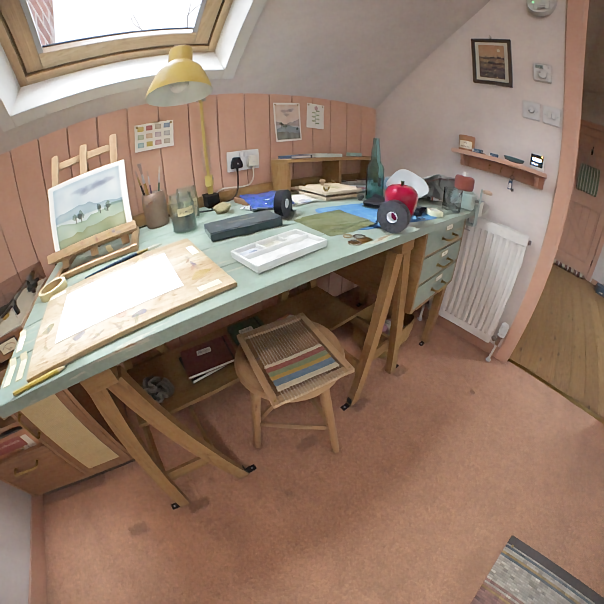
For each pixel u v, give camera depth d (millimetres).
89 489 554
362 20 564
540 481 565
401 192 627
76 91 351
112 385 344
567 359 1107
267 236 609
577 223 2002
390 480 763
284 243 536
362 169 1371
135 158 687
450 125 982
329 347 703
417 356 1309
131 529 482
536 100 559
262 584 415
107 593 232
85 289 402
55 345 258
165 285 404
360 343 1391
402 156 1298
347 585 416
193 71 328
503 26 441
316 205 868
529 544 360
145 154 705
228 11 467
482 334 1194
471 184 884
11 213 399
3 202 358
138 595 269
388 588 387
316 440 935
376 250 570
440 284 1061
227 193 983
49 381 210
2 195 346
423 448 862
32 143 361
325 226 653
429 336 1371
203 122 711
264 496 721
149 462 461
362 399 1102
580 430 674
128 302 361
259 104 882
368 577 436
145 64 486
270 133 990
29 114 276
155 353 1011
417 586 373
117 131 584
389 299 843
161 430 455
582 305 1609
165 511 597
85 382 292
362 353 954
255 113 896
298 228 654
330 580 437
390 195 646
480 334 1205
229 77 685
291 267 469
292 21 515
